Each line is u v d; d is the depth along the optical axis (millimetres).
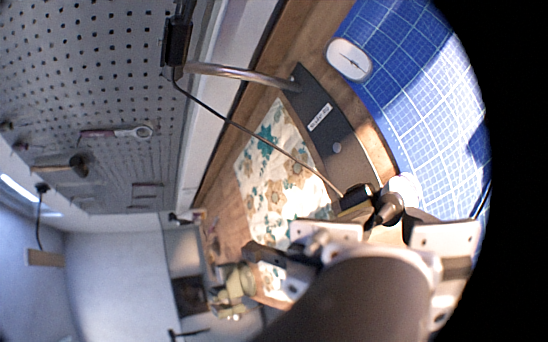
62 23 143
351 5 132
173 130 537
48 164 484
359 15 128
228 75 261
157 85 373
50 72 219
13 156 364
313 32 241
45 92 252
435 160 82
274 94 411
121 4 173
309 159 321
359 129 205
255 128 520
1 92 150
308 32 253
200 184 1022
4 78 131
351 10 137
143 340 1327
